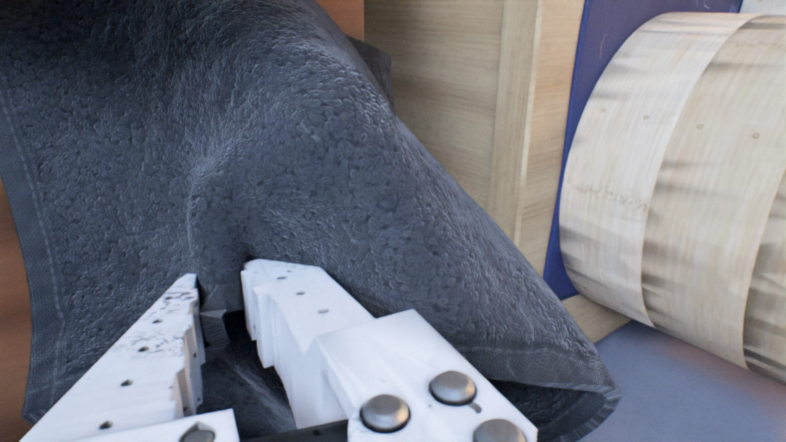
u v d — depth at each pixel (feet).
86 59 0.522
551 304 0.469
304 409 0.322
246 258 0.452
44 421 0.261
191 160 0.485
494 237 0.470
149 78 0.504
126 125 0.513
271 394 0.492
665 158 0.908
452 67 1.117
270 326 0.393
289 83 0.413
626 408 1.223
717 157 0.852
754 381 1.320
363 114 0.404
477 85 1.077
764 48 0.885
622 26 1.036
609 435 1.145
